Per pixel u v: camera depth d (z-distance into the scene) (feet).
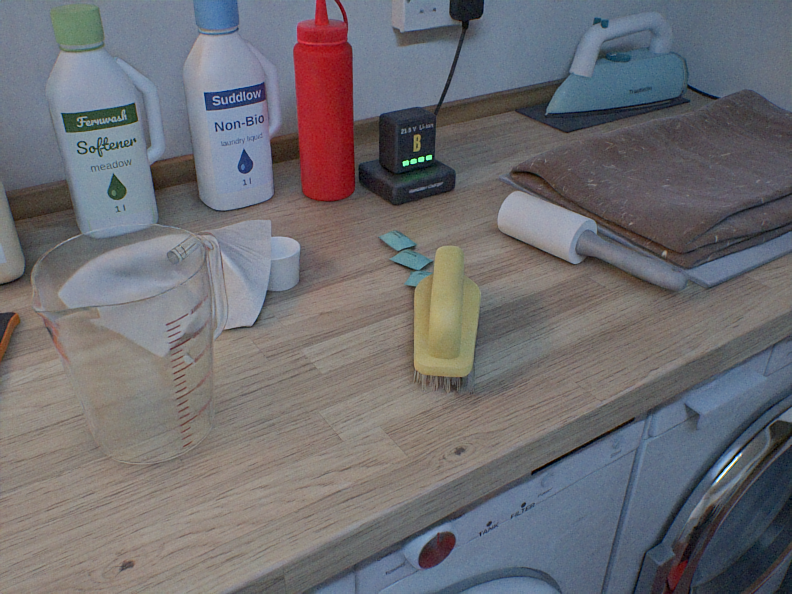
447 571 2.448
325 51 2.794
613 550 3.197
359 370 2.161
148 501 1.735
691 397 2.846
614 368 2.180
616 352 2.247
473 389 2.057
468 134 3.834
